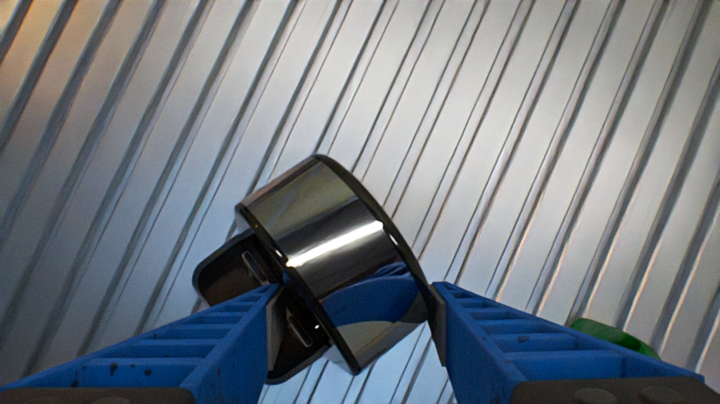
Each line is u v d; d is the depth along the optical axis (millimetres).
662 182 401
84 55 402
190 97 400
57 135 396
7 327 399
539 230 398
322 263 107
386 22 417
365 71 404
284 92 401
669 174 402
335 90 402
